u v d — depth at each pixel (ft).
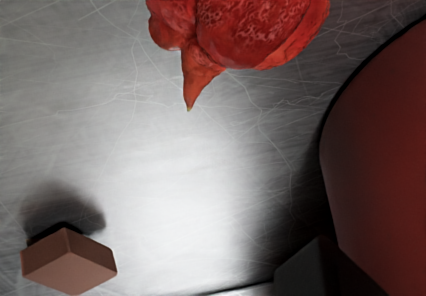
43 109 0.825
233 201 1.062
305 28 0.658
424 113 0.783
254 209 1.091
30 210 0.971
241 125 0.927
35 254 0.990
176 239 1.111
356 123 0.865
